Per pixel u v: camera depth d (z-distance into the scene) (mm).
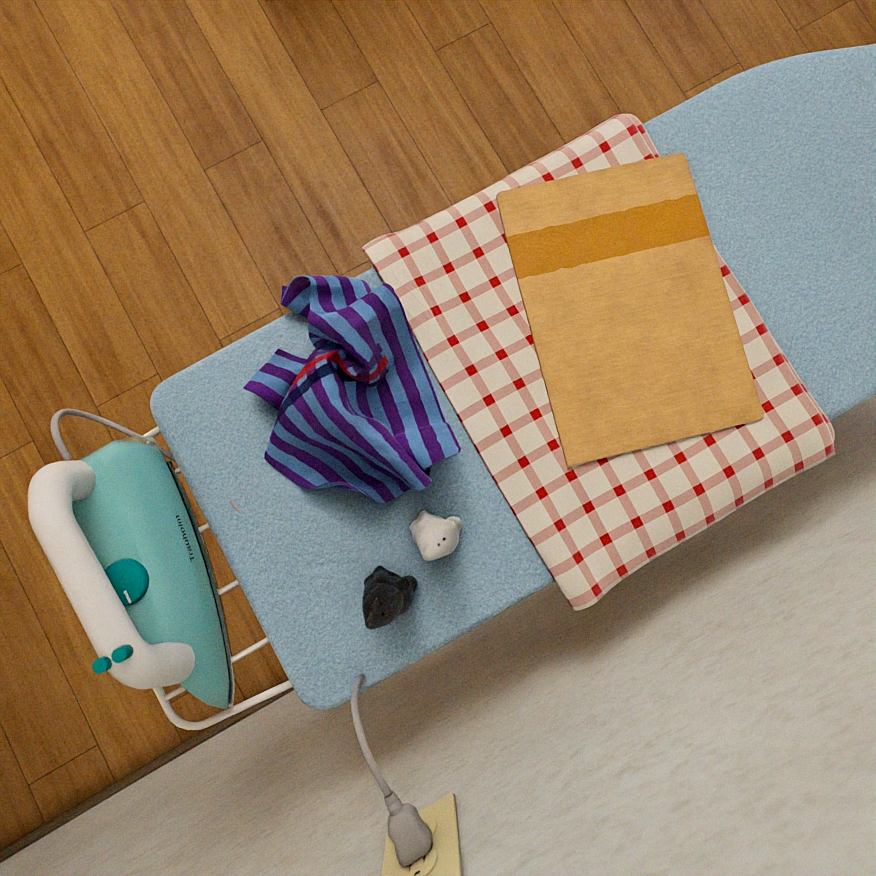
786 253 600
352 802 608
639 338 581
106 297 1492
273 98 1551
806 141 612
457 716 675
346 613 560
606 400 575
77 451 1452
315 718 987
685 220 594
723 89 617
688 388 576
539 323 583
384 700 879
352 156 1535
